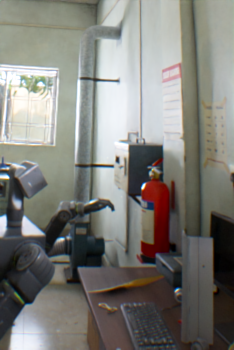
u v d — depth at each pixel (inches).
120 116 134.10
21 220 49.83
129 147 83.72
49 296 107.81
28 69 195.92
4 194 100.06
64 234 170.05
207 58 69.92
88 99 135.89
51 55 195.62
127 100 126.27
